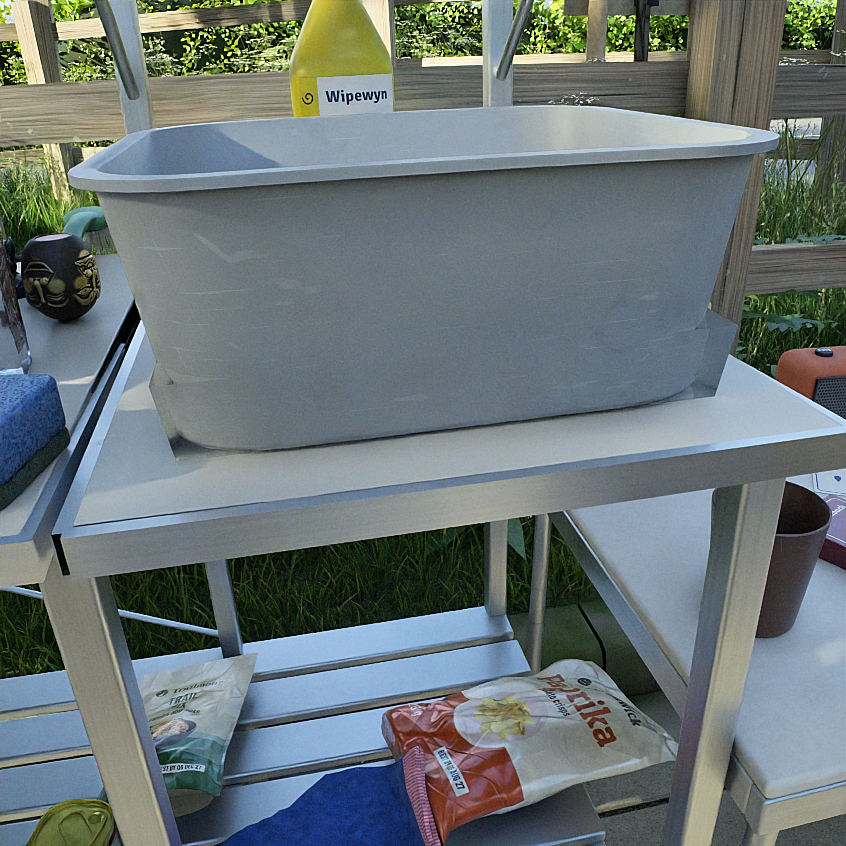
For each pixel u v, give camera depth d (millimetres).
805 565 470
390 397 319
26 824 662
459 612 905
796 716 440
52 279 475
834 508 600
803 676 467
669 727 1191
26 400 305
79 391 394
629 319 322
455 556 1425
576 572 1340
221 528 282
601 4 2332
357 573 1382
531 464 308
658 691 1262
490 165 268
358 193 272
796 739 425
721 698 403
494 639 870
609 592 588
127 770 345
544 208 289
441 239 287
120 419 361
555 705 692
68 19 8667
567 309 314
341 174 260
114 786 347
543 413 339
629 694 1262
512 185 282
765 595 480
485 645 853
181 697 763
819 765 408
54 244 474
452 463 311
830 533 570
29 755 732
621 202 294
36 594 798
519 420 344
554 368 327
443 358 314
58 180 4091
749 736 428
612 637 1236
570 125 498
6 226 4249
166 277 281
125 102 604
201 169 479
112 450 332
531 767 635
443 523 300
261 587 1330
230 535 284
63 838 559
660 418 341
